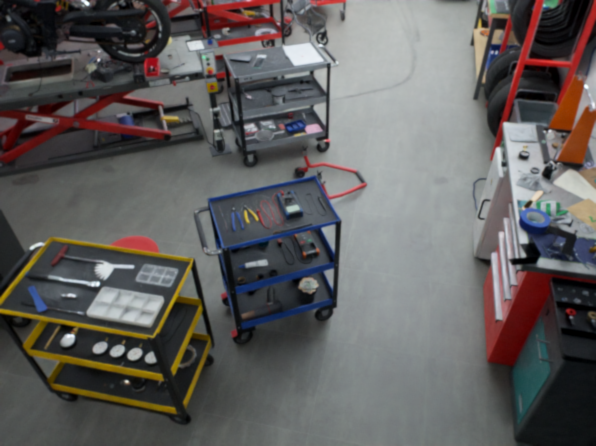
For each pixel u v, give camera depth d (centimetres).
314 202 272.7
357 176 428.4
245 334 302.3
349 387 288.1
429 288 340.0
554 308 225.3
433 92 530.5
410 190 414.6
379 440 266.1
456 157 447.2
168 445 264.8
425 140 466.6
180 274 236.2
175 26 658.5
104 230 382.4
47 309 221.9
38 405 281.3
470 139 467.3
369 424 272.4
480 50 556.5
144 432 269.9
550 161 290.8
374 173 431.2
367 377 292.6
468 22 662.5
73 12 381.8
